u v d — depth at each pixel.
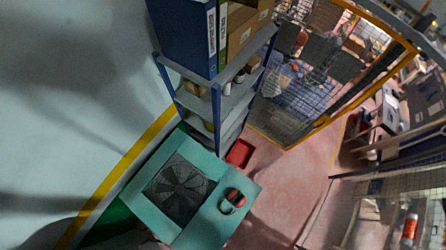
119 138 0.826
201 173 1.135
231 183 1.013
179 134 1.165
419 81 1.283
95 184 0.803
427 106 1.090
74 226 0.746
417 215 0.778
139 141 1.021
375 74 0.718
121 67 0.600
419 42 0.393
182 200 0.958
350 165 2.156
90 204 0.829
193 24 0.406
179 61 0.629
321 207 1.778
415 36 0.393
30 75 0.289
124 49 0.561
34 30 0.242
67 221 0.670
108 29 0.450
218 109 0.725
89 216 0.866
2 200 0.276
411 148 1.154
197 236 0.854
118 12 0.440
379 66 0.674
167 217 0.901
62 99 0.428
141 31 0.577
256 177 2.115
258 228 1.802
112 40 0.491
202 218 0.908
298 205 1.923
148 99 0.879
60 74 0.381
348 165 2.157
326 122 1.269
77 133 0.553
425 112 1.101
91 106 0.562
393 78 2.227
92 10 0.359
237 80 1.026
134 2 0.465
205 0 0.353
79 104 0.505
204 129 1.272
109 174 0.891
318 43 0.886
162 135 1.262
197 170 1.144
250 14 0.584
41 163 0.429
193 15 0.376
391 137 1.561
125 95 0.708
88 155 0.665
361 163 2.162
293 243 1.686
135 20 0.520
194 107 0.972
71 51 0.377
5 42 0.184
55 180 0.519
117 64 0.573
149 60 0.717
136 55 0.633
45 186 0.473
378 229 1.627
